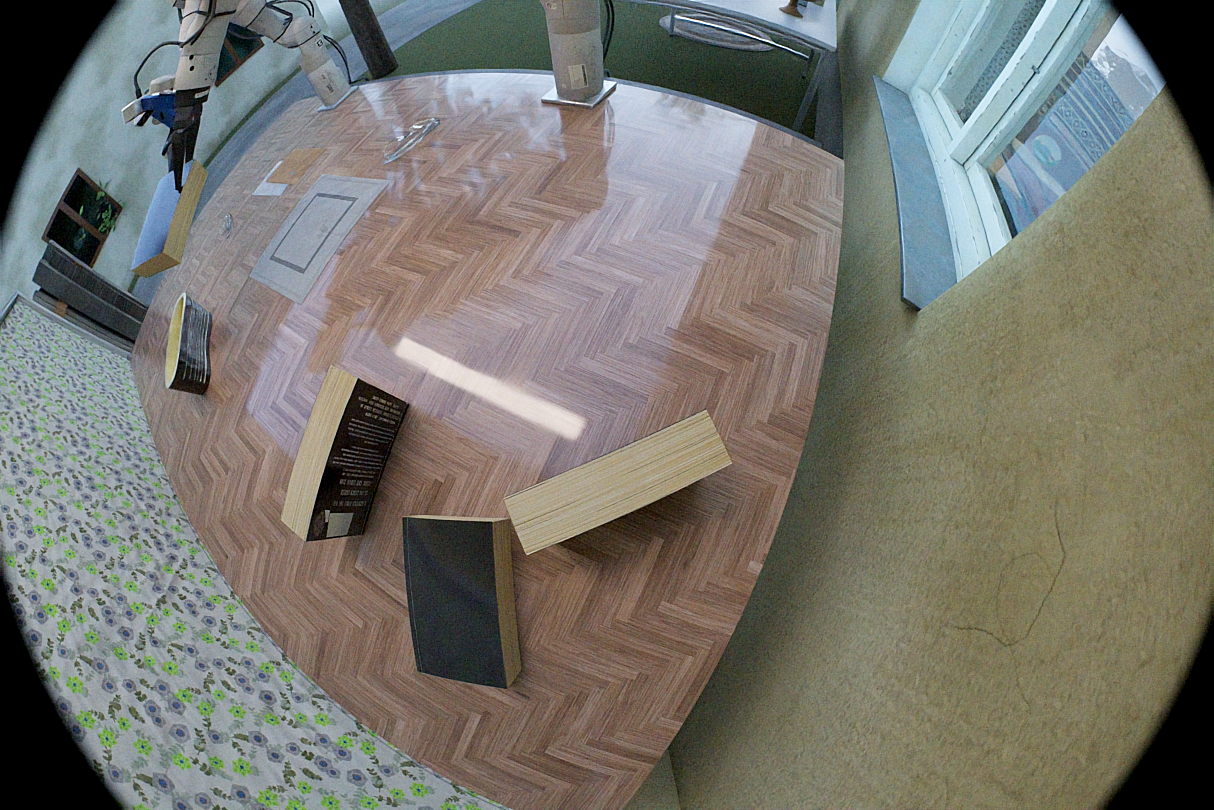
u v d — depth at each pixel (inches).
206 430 15.02
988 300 10.82
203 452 14.61
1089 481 3.94
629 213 17.87
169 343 13.14
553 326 16.18
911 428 15.39
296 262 18.05
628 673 12.35
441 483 14.43
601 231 17.56
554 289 16.68
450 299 16.69
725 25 90.22
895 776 5.26
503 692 12.04
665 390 15.37
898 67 23.55
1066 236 5.34
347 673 11.77
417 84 23.83
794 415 15.03
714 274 16.85
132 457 10.68
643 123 20.19
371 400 12.44
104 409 9.23
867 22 32.14
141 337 18.13
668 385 15.43
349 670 11.84
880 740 7.18
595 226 17.65
